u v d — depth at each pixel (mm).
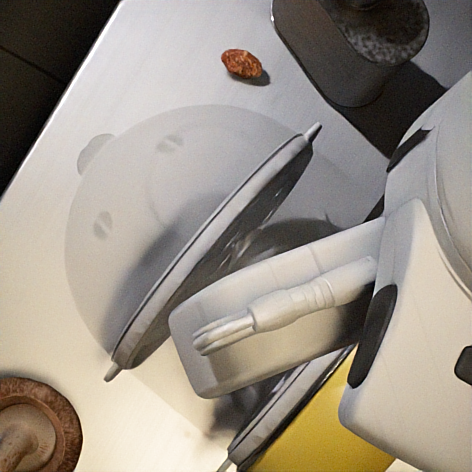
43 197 720
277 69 737
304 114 735
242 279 384
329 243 391
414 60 743
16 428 674
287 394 562
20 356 709
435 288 329
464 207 311
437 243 329
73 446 675
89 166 723
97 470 706
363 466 570
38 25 1643
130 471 707
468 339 331
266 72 736
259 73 727
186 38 735
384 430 332
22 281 714
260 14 740
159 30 735
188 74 733
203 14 737
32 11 1644
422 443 332
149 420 711
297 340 382
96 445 707
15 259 715
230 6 739
